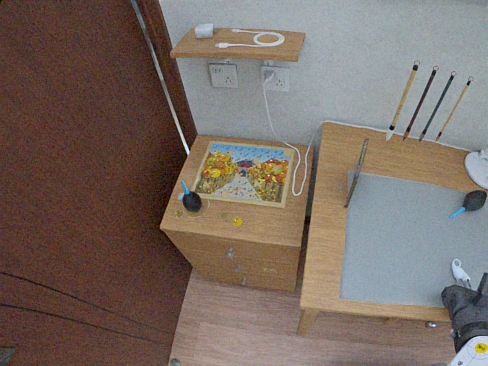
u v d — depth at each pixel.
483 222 0.770
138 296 0.897
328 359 1.277
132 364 0.867
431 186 0.806
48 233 0.476
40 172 0.435
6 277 0.399
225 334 1.286
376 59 0.682
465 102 0.750
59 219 0.501
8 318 0.409
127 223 0.782
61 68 0.432
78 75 0.470
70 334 0.561
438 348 1.328
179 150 1.039
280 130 0.976
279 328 1.322
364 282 0.664
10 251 0.401
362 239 0.712
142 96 0.710
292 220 0.869
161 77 1.733
